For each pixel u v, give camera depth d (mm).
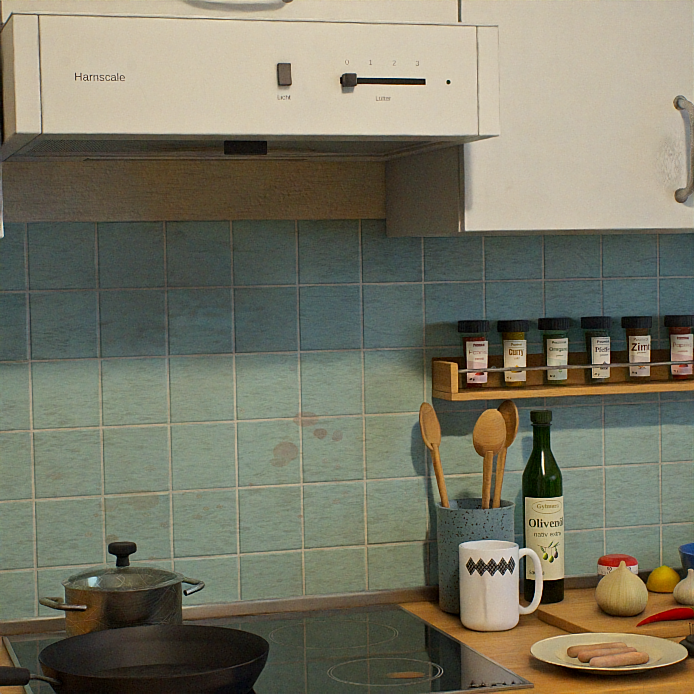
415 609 2493
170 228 2430
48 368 2386
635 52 2273
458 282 2564
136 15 1932
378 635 2296
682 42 2293
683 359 2614
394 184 2480
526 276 2597
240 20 1969
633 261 2650
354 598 2518
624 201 2277
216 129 1964
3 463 2373
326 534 2518
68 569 2406
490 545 2394
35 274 2375
